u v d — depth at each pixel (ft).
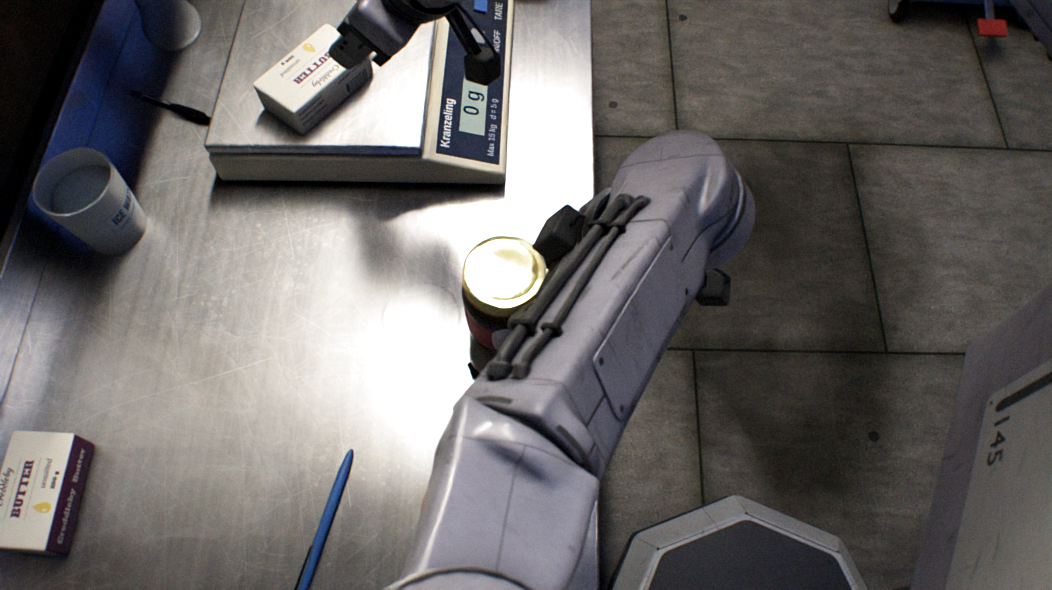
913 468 5.265
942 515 1.531
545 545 0.979
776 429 5.396
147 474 2.328
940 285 5.894
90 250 2.679
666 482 5.241
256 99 2.681
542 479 1.026
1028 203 6.229
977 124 6.591
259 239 2.695
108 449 2.362
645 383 1.307
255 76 2.728
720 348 5.673
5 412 2.414
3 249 2.457
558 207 2.747
